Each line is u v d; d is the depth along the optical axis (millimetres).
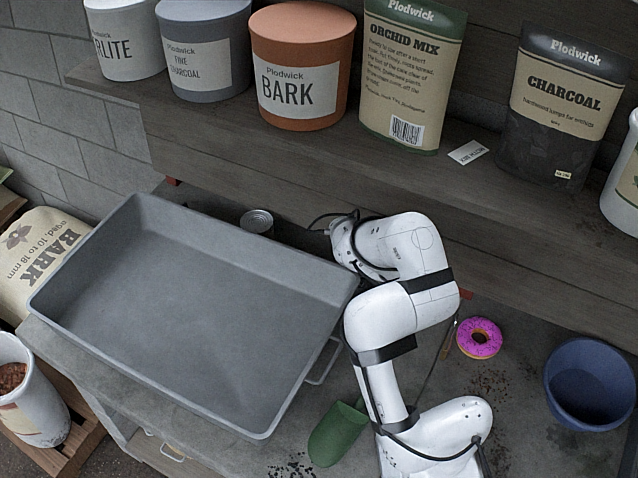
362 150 865
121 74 1010
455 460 794
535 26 675
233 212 1457
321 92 845
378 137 889
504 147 811
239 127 915
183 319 1209
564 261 1020
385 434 704
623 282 974
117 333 1177
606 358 1074
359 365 712
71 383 1807
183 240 1367
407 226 745
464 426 730
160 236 1388
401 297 726
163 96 980
